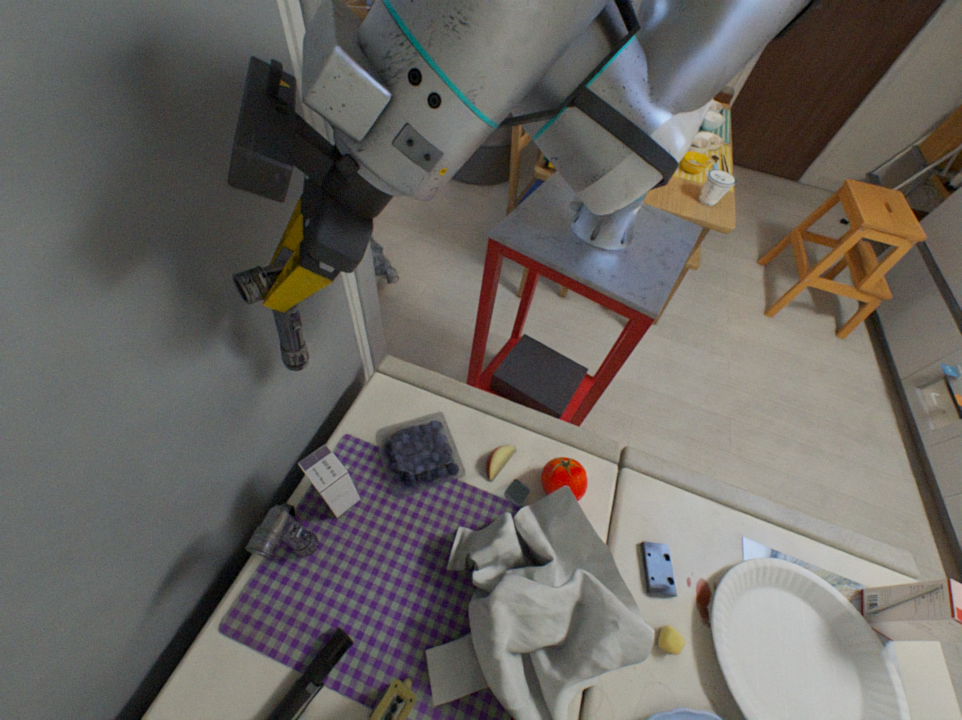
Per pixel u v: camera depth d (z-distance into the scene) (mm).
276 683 454
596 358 2000
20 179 226
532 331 2064
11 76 210
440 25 209
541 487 617
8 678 323
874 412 1970
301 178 434
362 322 716
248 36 323
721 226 1481
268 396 515
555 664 451
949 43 2514
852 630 530
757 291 2433
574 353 2005
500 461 622
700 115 319
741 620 535
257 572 513
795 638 529
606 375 1049
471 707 457
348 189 286
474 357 1352
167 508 417
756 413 1897
